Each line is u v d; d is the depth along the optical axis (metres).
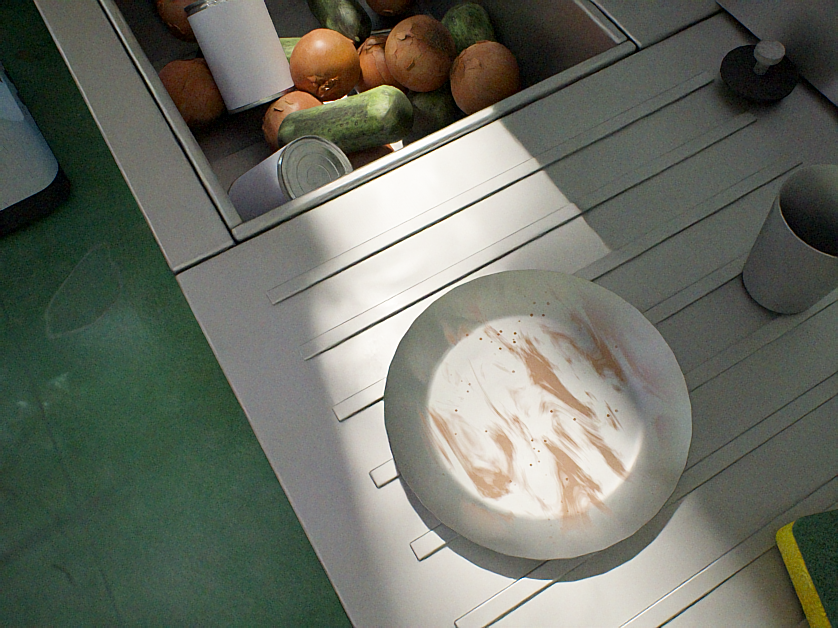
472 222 0.544
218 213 0.571
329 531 0.443
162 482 1.348
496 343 0.492
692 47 0.621
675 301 0.507
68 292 1.538
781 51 0.568
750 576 0.426
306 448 0.467
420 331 0.484
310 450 0.466
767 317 0.503
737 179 0.557
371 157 0.727
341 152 0.690
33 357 1.470
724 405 0.474
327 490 0.454
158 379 1.443
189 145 0.578
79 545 1.299
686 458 0.437
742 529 0.438
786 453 0.459
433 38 0.732
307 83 0.765
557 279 0.498
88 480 1.352
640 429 0.462
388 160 0.567
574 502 0.443
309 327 0.506
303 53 0.753
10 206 1.513
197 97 0.785
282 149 0.660
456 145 0.577
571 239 0.535
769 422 0.465
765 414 0.471
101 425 1.401
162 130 0.585
